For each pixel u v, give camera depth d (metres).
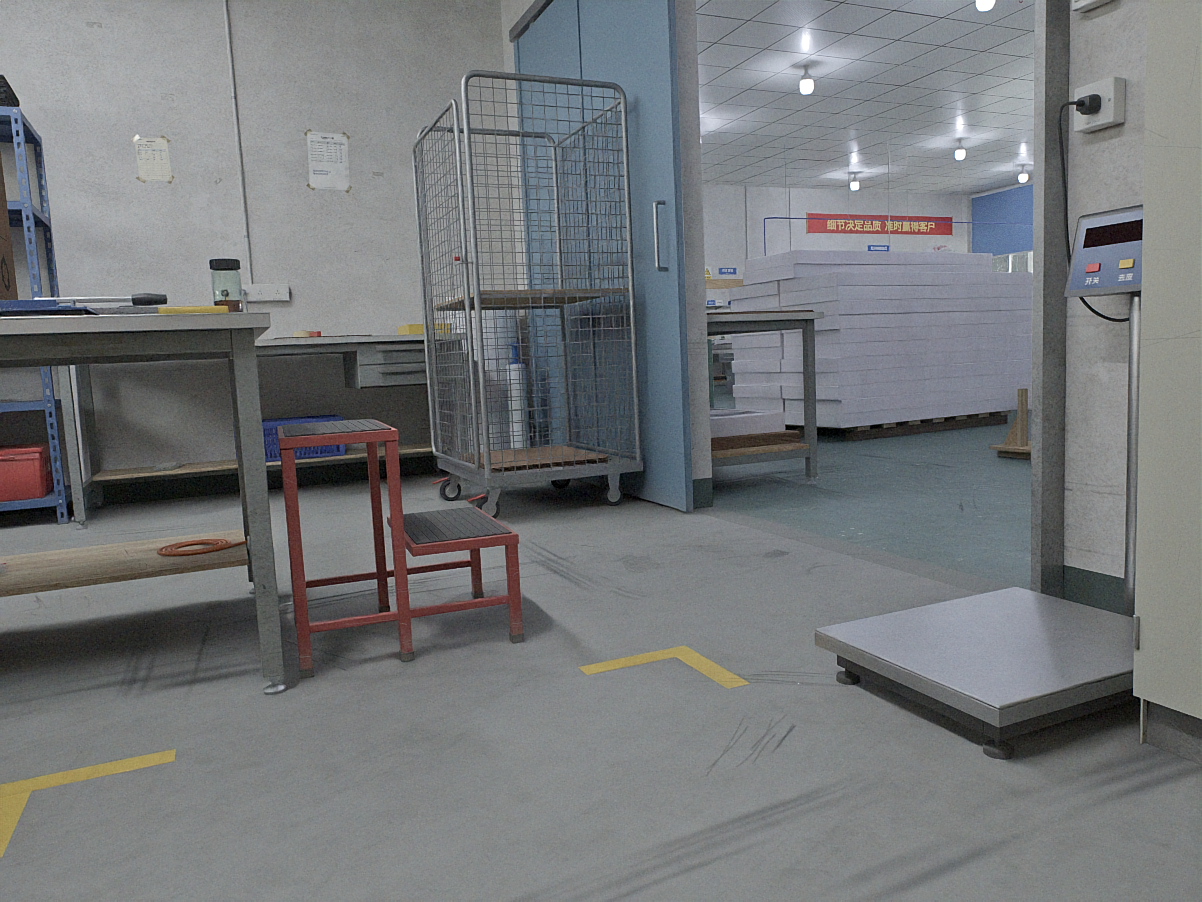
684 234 3.340
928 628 1.588
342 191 4.674
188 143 4.356
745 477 4.243
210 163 4.404
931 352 5.927
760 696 1.557
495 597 1.897
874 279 5.525
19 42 4.039
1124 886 0.974
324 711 1.584
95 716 1.613
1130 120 1.679
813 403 3.875
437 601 2.284
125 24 4.205
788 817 1.151
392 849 1.120
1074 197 1.801
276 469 4.423
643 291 3.502
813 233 16.847
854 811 1.158
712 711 1.502
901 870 1.024
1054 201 1.799
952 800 1.174
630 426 3.597
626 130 3.402
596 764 1.327
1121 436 1.753
